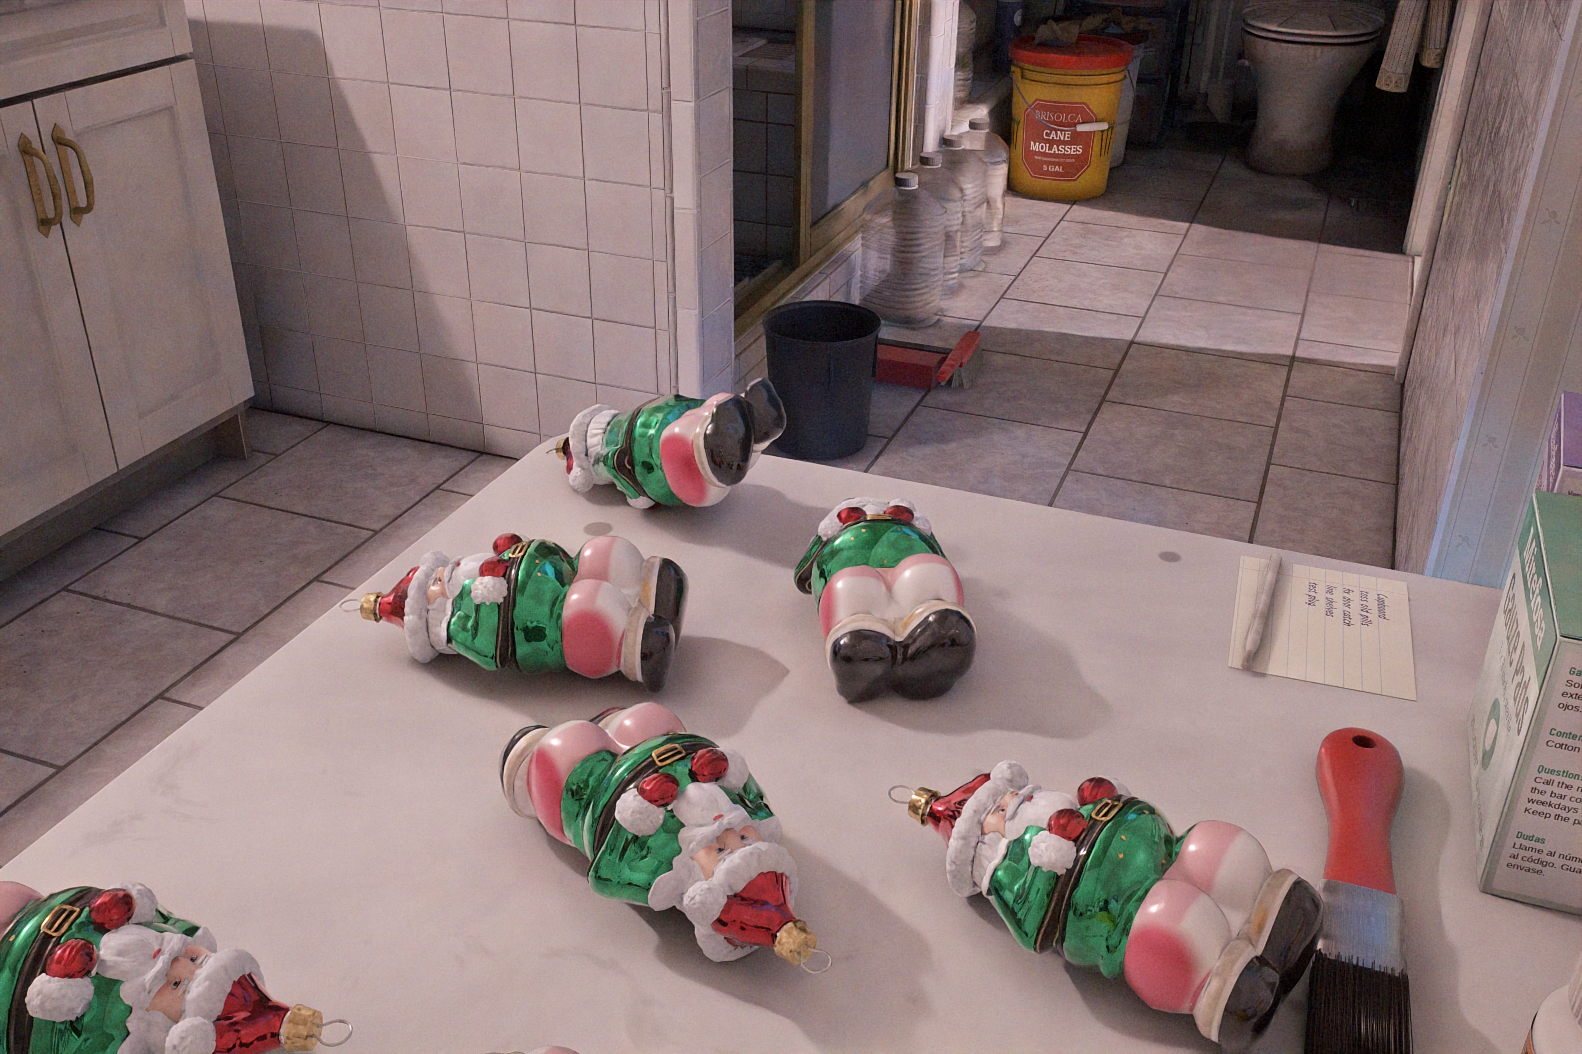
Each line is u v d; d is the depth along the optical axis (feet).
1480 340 5.357
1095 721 1.909
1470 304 5.947
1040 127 12.393
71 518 7.158
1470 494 5.516
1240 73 15.601
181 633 6.471
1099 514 7.558
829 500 2.448
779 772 1.808
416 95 7.249
